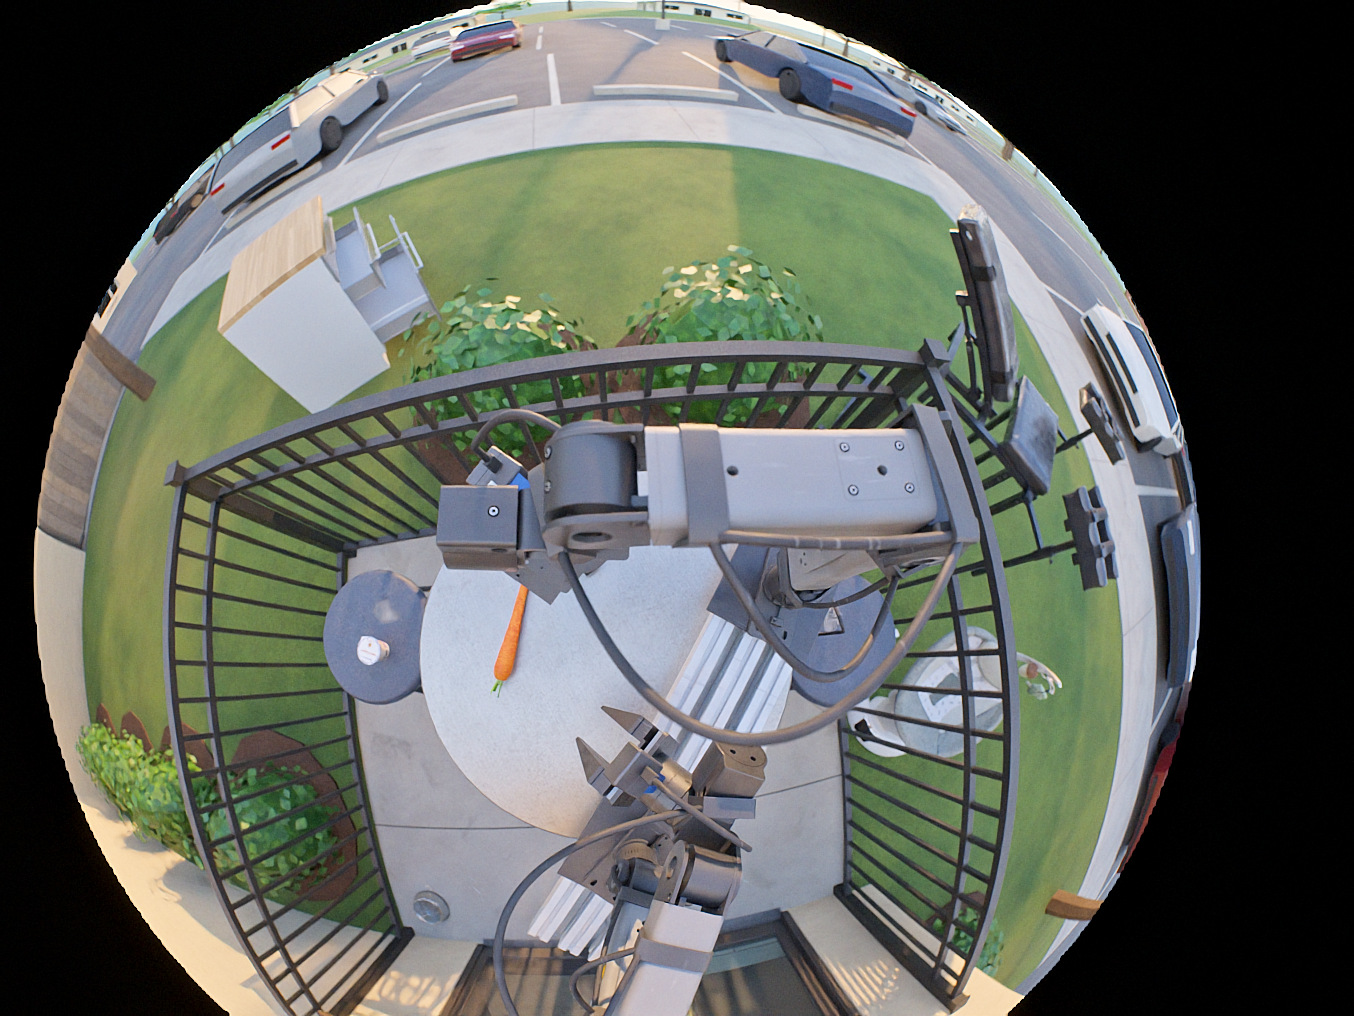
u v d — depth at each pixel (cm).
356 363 177.7
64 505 135.1
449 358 129.6
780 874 152.7
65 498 135.7
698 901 30.2
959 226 66.8
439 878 152.6
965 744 81.7
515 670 67.3
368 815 148.9
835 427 118.3
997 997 32.9
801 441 21.5
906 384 90.1
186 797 61.6
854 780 142.7
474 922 148.6
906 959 82.9
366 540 168.3
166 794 116.3
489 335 137.3
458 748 65.0
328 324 146.1
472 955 135.6
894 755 157.2
